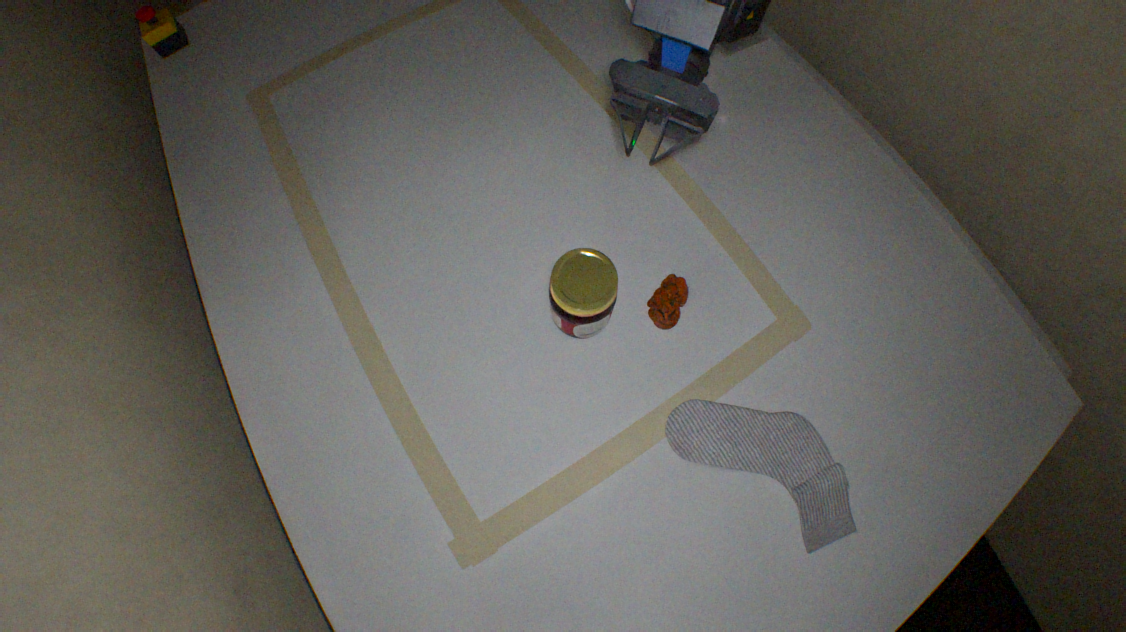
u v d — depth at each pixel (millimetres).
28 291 363
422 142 609
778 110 637
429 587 444
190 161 606
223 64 670
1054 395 508
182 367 550
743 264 557
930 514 465
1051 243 631
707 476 482
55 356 364
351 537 457
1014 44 537
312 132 618
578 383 511
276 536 556
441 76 648
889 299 546
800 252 564
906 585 441
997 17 538
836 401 506
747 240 567
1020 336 533
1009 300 553
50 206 434
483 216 572
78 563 293
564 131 615
